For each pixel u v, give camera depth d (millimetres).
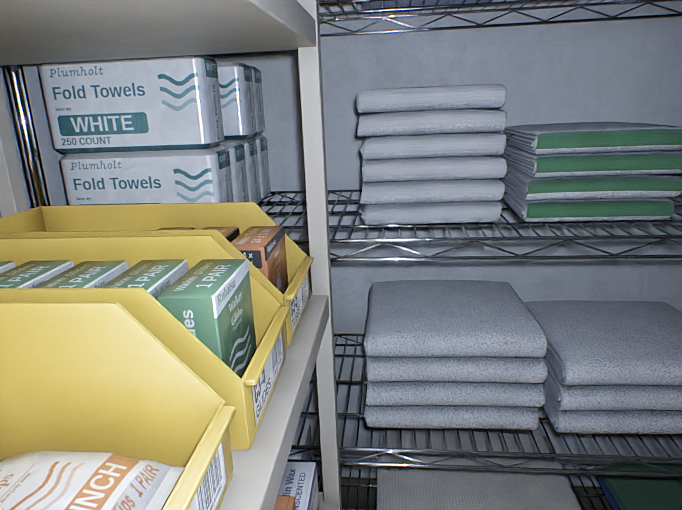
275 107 1143
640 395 803
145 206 671
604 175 747
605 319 948
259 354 409
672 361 794
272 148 1170
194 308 383
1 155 679
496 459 1084
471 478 1031
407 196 772
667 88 1051
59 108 736
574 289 1192
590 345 851
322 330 626
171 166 744
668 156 721
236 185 846
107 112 731
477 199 769
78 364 346
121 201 768
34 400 358
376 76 1102
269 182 1085
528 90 1079
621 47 1038
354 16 1072
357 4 1065
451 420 850
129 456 364
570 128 780
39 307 336
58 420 361
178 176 747
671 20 1015
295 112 1141
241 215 660
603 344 852
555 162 736
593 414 827
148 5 321
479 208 773
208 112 730
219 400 343
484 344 805
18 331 343
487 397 828
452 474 1043
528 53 1059
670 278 1162
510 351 802
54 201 855
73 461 313
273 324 464
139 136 736
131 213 676
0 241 515
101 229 687
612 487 1128
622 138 718
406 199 774
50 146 847
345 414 923
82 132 743
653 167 724
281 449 394
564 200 769
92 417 357
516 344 799
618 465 1192
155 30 424
